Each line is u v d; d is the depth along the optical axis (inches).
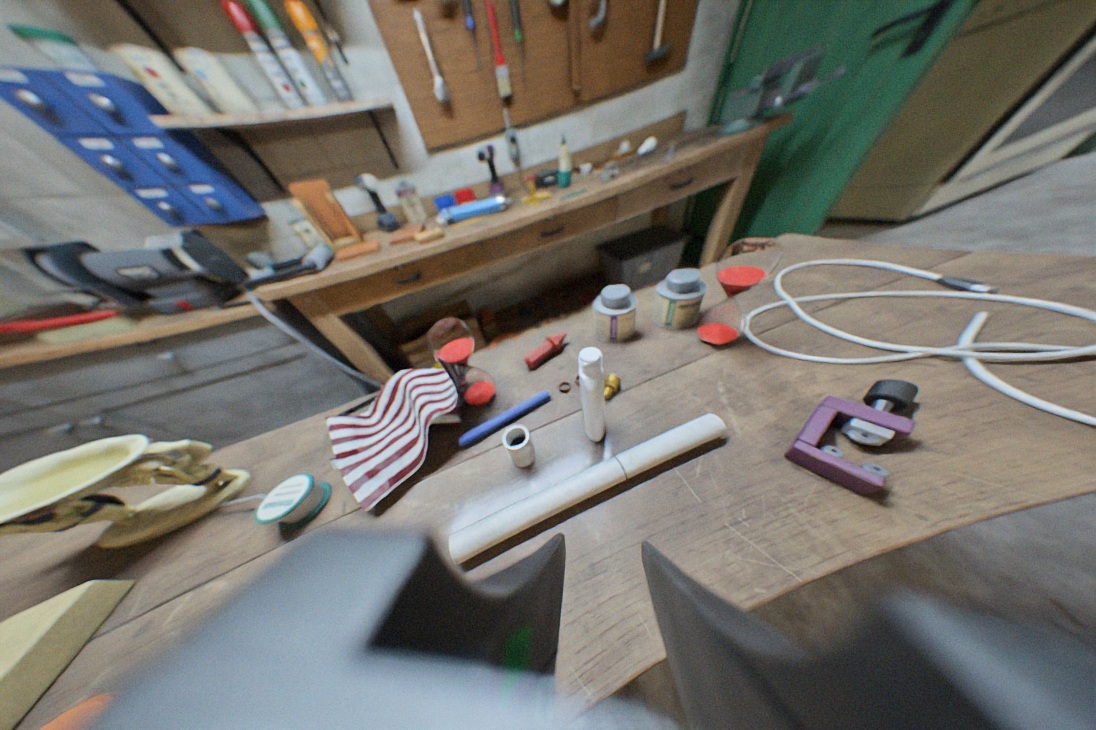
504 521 10.49
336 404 57.46
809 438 10.76
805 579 8.83
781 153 60.89
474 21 47.74
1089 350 12.40
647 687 29.54
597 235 77.86
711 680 2.33
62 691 11.38
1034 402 11.50
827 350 14.71
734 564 9.22
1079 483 9.97
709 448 12.00
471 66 50.00
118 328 40.53
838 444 11.34
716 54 63.51
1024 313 14.45
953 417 11.58
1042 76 65.87
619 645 8.42
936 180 75.24
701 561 9.38
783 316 17.15
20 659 11.30
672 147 53.97
